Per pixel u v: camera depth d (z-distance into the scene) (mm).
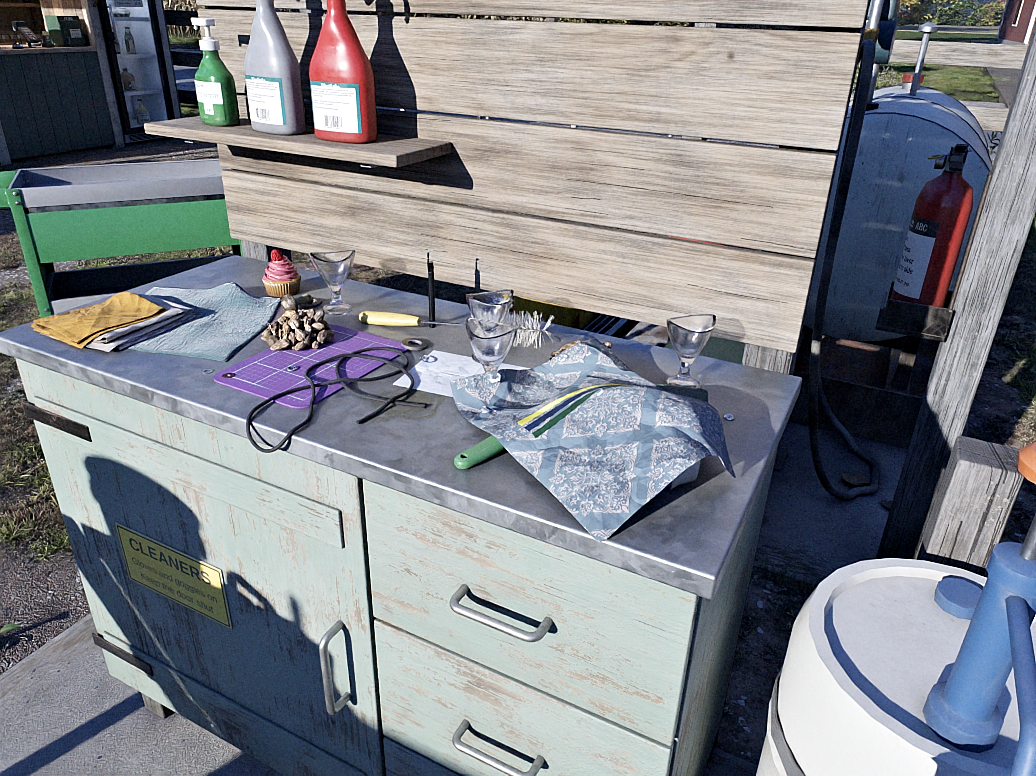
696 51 981
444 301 1342
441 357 1128
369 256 1370
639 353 1160
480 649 930
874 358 3262
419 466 863
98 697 1597
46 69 6598
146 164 2801
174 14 7686
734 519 787
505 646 906
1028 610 716
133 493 1178
